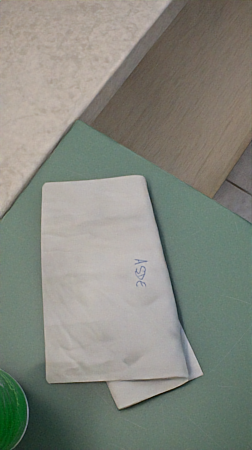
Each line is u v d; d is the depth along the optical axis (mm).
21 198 508
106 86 547
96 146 517
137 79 644
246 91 1117
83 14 561
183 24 668
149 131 771
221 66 887
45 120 532
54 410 460
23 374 469
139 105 691
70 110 533
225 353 465
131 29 553
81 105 534
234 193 1412
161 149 857
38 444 454
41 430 456
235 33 856
